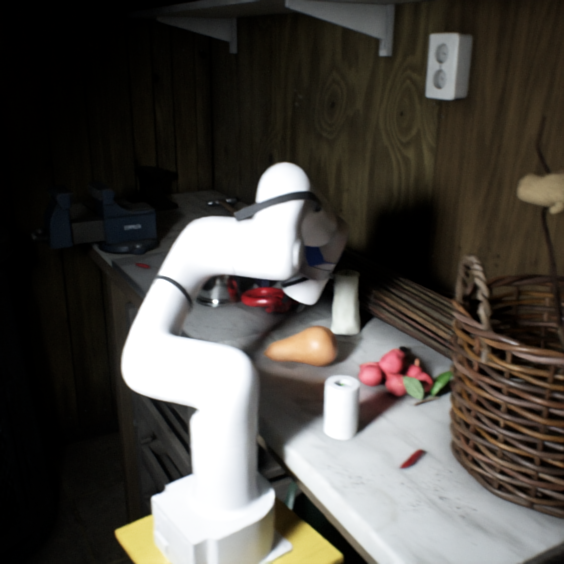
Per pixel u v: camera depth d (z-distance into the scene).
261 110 2.039
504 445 0.727
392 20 1.429
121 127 2.232
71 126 2.151
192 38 2.263
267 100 1.995
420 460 0.824
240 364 0.745
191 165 2.399
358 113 1.599
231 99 2.217
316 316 1.284
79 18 2.069
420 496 0.757
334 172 1.731
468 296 0.826
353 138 1.633
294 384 1.009
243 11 1.714
